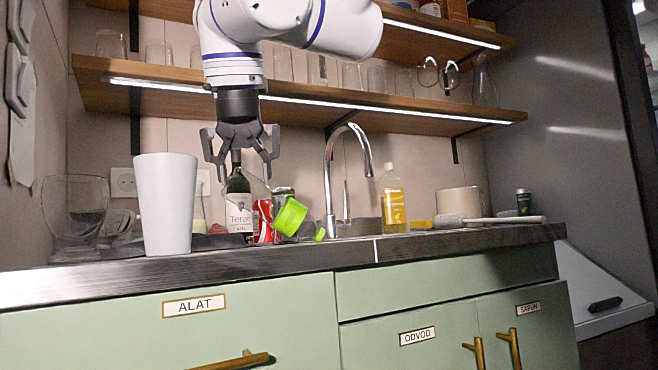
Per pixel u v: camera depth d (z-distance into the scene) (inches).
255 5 18.63
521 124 61.29
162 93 37.28
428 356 26.19
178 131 44.57
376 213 55.74
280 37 21.16
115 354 17.92
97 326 17.77
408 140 60.81
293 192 31.47
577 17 53.51
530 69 59.83
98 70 31.65
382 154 57.96
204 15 22.75
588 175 52.41
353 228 52.61
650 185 46.19
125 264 18.11
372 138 57.56
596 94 51.42
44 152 28.87
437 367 26.39
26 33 21.65
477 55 62.01
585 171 52.75
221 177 26.55
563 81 55.31
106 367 17.68
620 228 49.05
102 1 41.44
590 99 52.09
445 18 56.03
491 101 66.32
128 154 41.74
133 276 18.18
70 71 40.39
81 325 17.50
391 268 26.76
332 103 43.01
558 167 56.06
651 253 46.53
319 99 42.13
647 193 46.46
